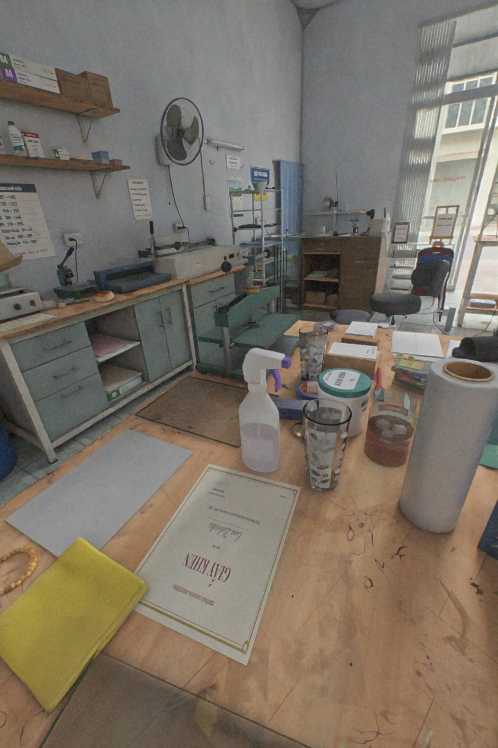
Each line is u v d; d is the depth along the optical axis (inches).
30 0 69.84
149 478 25.43
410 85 154.65
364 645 15.08
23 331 59.66
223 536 20.56
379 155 172.26
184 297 97.06
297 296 168.82
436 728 12.59
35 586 17.74
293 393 35.93
